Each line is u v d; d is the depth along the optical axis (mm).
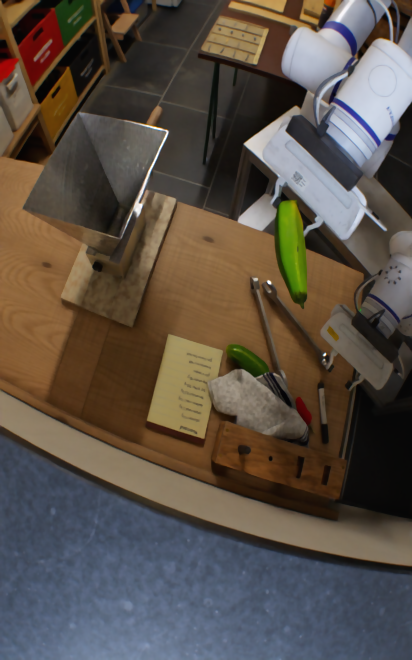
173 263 871
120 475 400
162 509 184
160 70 2305
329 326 726
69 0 1684
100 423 752
